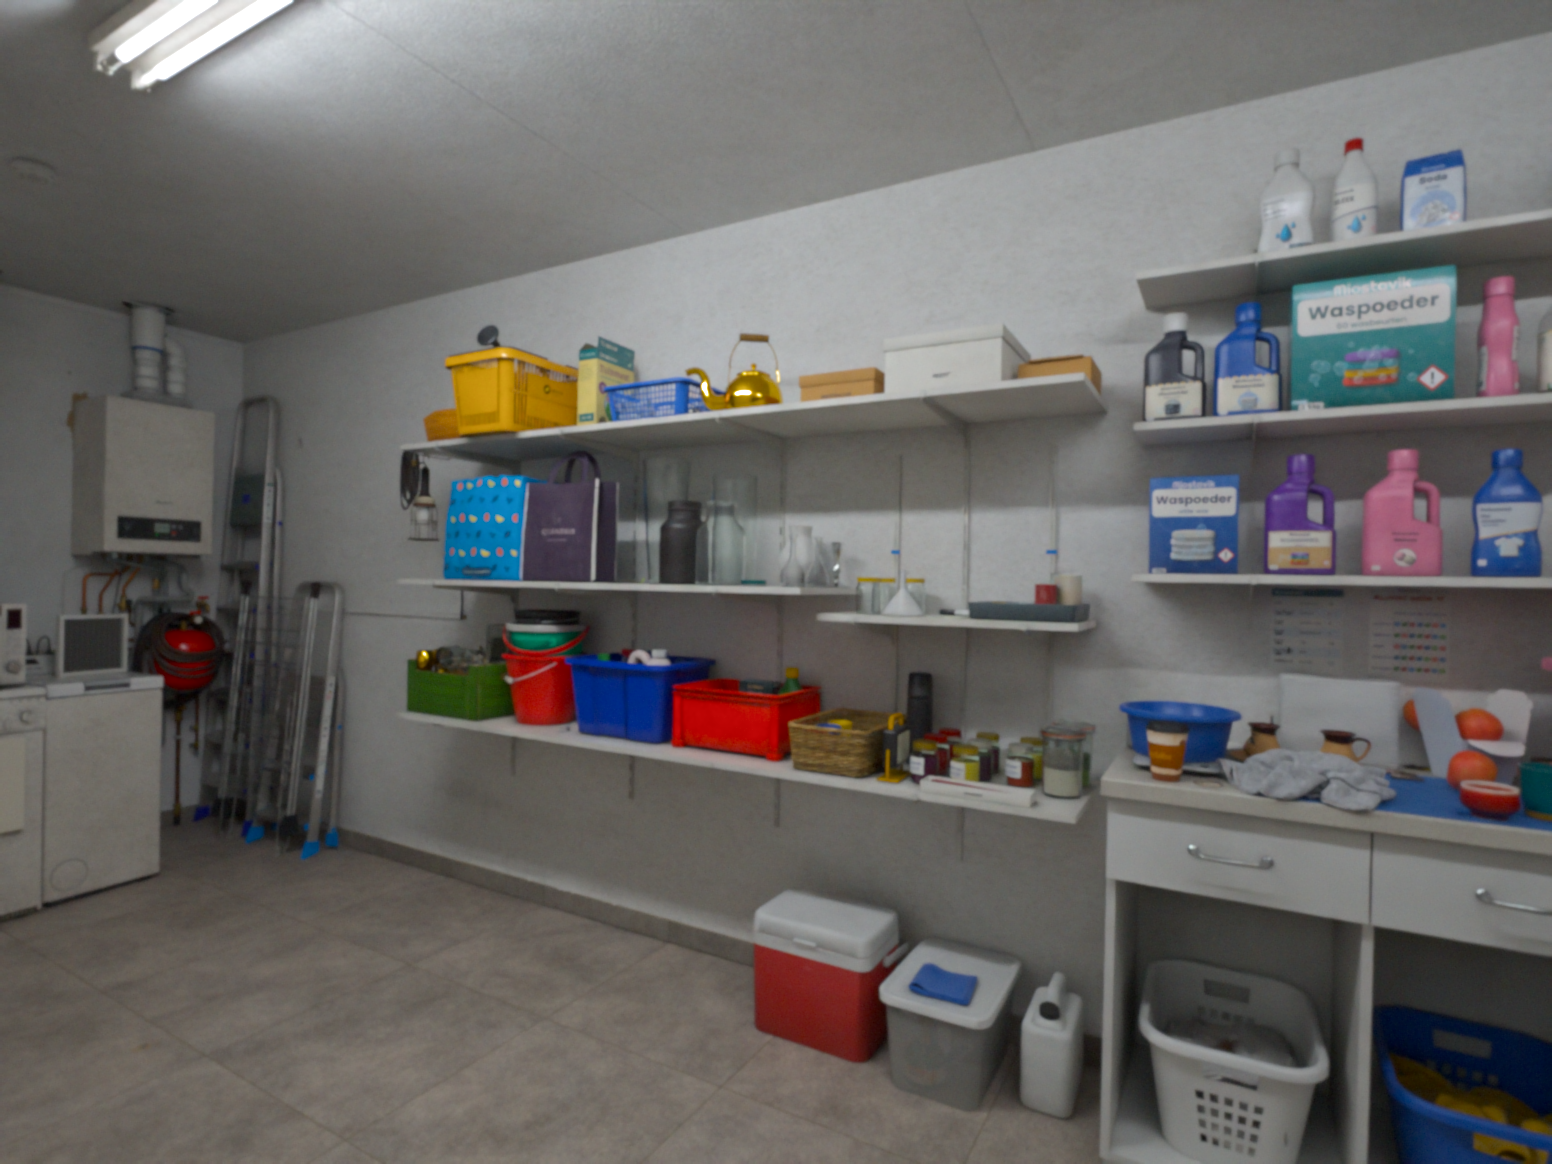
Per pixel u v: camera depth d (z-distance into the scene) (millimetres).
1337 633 1927
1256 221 2019
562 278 3193
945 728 2340
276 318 3917
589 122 2188
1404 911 1449
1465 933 1405
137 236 2974
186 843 3824
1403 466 1739
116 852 3243
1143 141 2151
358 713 3816
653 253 2968
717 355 2823
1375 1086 1866
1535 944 1359
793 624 2662
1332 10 1700
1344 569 1922
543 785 3214
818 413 2262
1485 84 1798
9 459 3525
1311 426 1837
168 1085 2014
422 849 3576
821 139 2252
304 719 3711
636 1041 2264
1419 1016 1797
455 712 2950
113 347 3849
